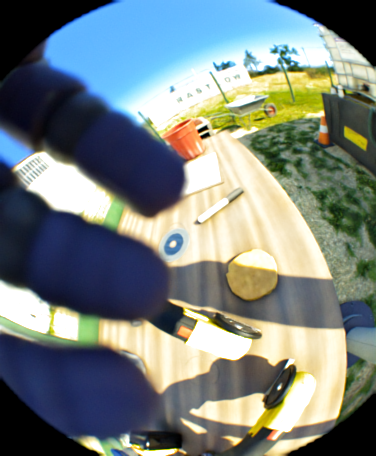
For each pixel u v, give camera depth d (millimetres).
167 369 188
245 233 278
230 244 283
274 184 299
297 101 2108
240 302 212
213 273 268
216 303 232
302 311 150
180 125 554
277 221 252
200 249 314
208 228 334
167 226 416
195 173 493
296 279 182
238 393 111
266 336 158
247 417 66
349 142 768
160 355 213
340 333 89
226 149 497
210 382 144
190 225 370
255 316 186
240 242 273
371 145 422
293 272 190
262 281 202
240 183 359
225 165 438
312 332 121
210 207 368
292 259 202
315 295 150
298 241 210
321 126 996
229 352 121
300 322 142
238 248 269
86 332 286
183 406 119
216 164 459
